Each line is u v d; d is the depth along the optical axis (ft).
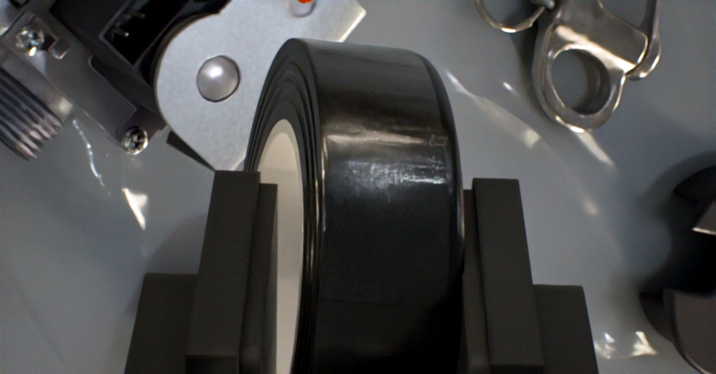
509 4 1.692
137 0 1.311
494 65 1.701
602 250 1.816
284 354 0.782
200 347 0.583
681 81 1.809
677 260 1.866
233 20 1.289
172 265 1.596
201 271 0.623
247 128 1.316
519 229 0.653
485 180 0.685
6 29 1.344
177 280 0.668
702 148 1.844
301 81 0.687
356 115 0.651
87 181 1.538
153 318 0.646
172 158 1.570
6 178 1.504
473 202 0.678
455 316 0.631
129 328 1.592
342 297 0.622
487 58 1.695
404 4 1.639
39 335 1.553
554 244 1.786
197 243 1.602
